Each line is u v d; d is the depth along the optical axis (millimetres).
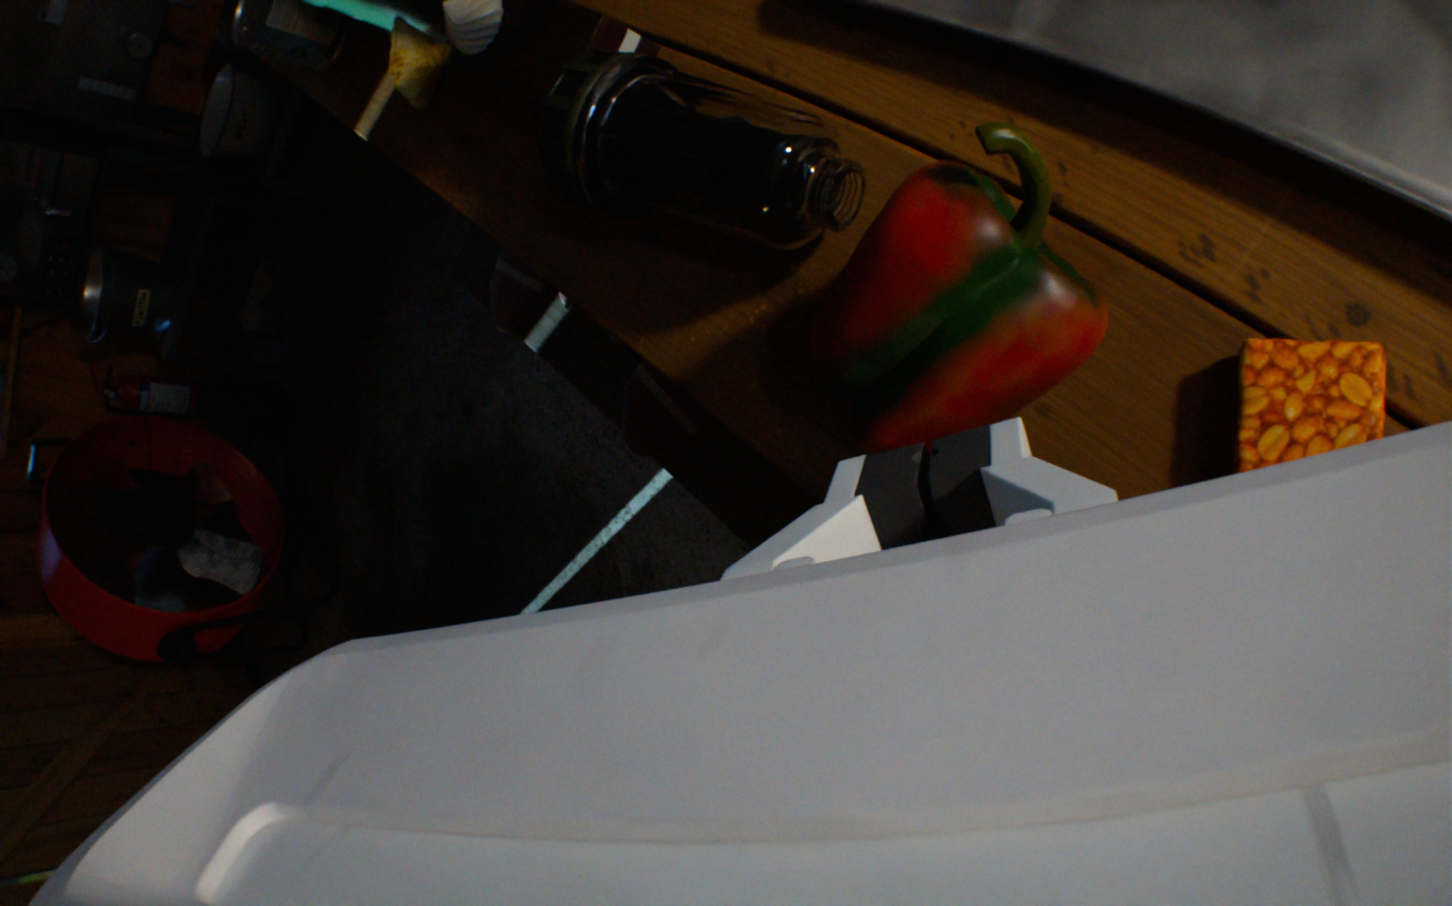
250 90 1752
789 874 54
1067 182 252
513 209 440
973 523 115
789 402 323
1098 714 52
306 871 76
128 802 90
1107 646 57
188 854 81
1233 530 61
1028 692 57
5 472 2274
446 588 1752
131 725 2014
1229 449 220
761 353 332
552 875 63
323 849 79
